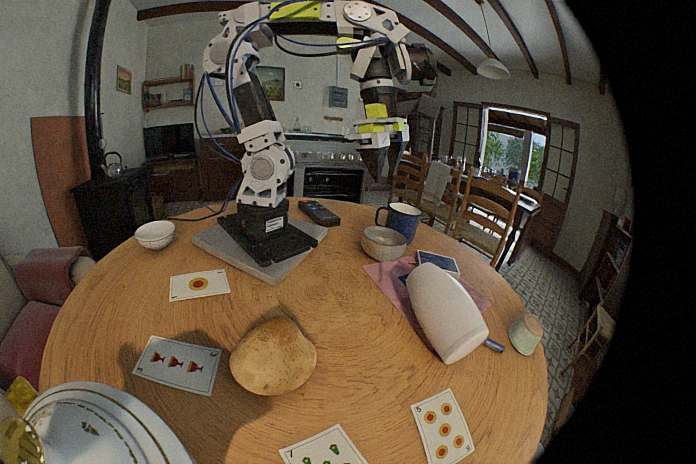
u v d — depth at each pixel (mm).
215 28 2192
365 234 392
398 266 340
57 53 603
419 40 1933
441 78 2801
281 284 315
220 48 276
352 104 3064
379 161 264
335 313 255
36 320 303
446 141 3178
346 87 2924
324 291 298
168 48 2180
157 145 2545
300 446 100
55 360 123
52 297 447
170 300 269
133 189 1239
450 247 388
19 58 313
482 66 934
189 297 278
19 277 372
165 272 329
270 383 136
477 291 239
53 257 473
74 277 476
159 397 135
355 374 167
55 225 884
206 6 1644
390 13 172
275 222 391
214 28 2189
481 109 2091
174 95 2516
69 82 844
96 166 1142
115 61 1402
